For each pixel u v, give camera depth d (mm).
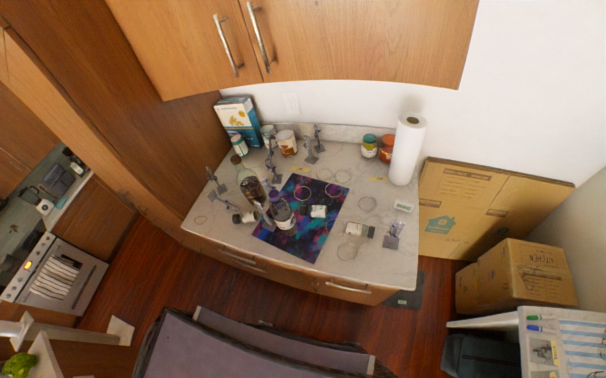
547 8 254
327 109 873
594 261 427
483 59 452
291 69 445
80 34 318
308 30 356
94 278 1600
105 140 483
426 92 644
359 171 843
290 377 341
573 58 292
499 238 971
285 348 452
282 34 377
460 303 1018
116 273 1771
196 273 1651
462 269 1127
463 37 253
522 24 315
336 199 775
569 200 604
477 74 500
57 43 275
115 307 1501
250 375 352
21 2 181
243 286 1518
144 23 395
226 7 343
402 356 984
